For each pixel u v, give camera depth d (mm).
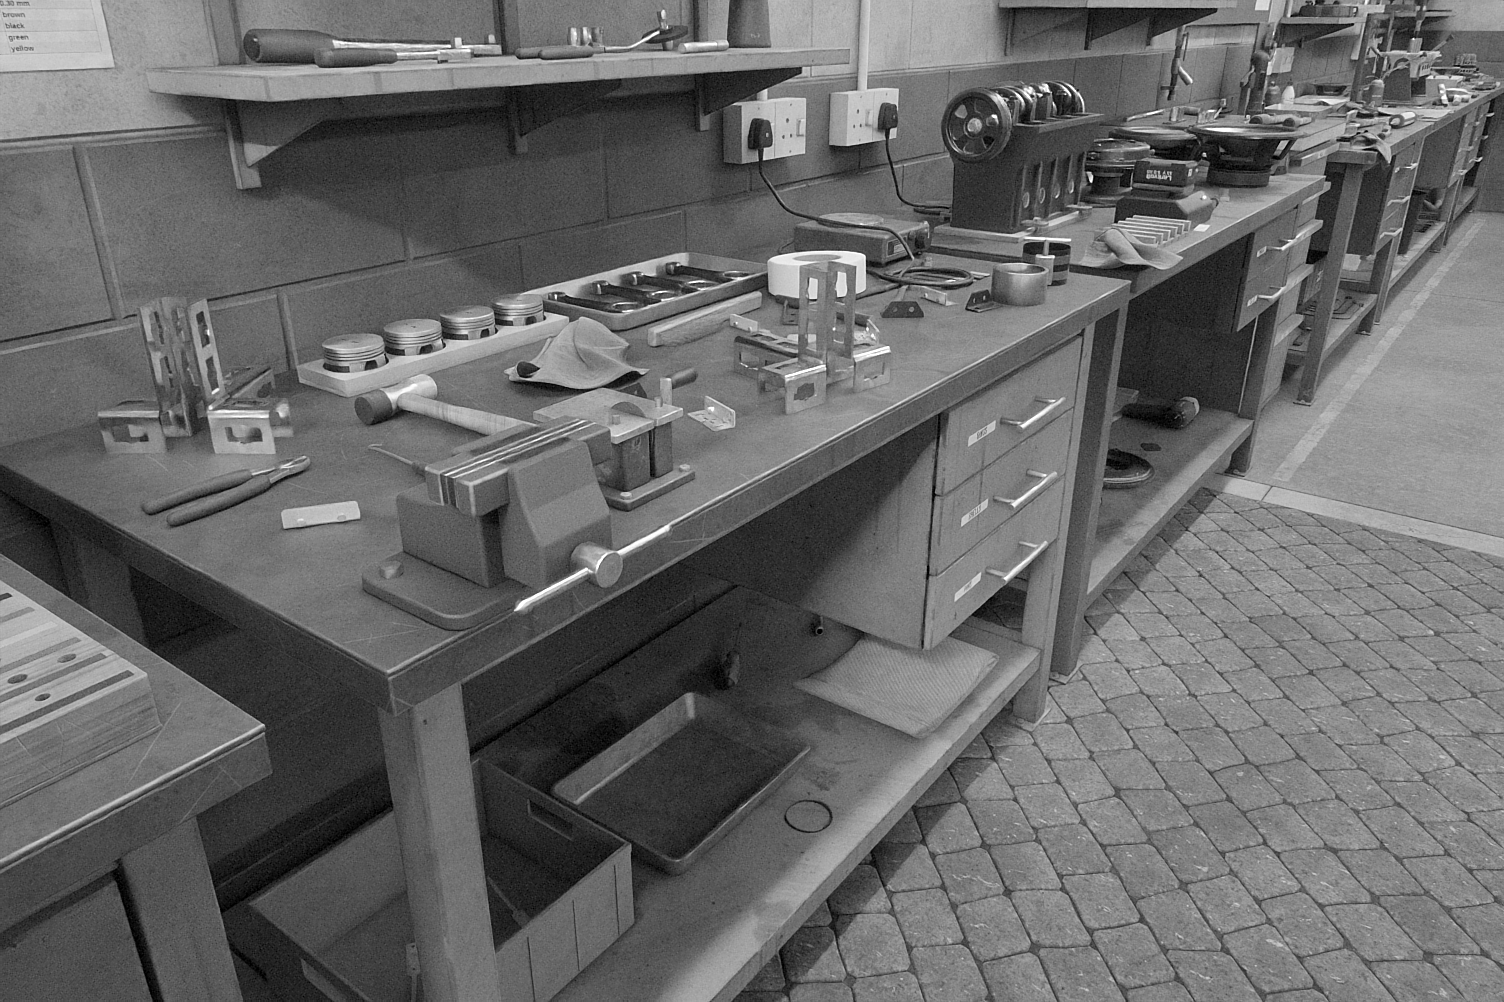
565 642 2013
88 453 1152
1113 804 1996
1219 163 2884
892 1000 1600
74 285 1201
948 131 2152
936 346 1520
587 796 1737
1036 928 1726
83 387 1235
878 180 2498
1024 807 1988
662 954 1450
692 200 1996
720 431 1213
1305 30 4925
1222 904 1773
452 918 949
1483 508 3182
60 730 656
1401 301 5447
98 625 830
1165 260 1971
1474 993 1612
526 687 1957
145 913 723
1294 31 4952
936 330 1596
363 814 1722
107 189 1205
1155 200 2315
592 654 2088
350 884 1450
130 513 1014
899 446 1580
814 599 1778
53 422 1219
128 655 791
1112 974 1649
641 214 1900
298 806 1618
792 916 1518
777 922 1501
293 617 841
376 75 1157
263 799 1565
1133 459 2981
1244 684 2351
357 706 1661
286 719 1566
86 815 634
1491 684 2352
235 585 888
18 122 1121
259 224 1353
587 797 1735
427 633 819
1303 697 2307
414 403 1233
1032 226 2231
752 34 1821
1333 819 1959
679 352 1493
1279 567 2845
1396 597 2700
